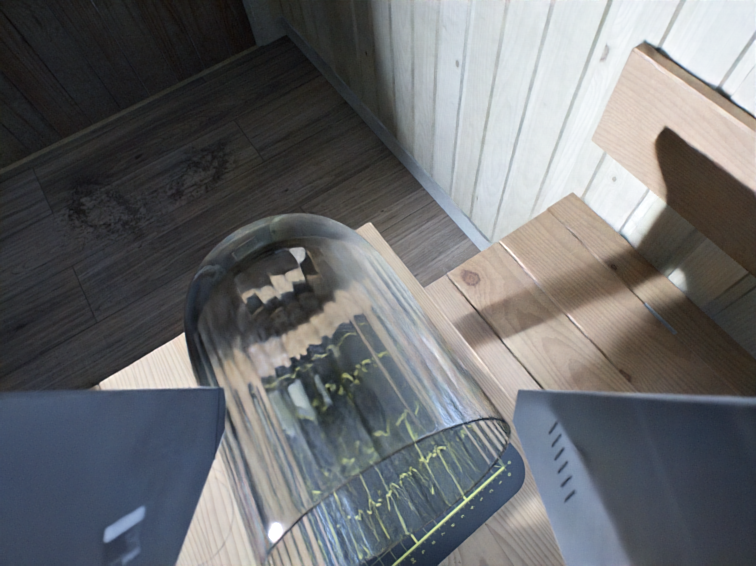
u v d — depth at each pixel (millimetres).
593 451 89
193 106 1656
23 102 1472
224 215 1454
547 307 789
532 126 884
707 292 744
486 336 775
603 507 85
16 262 1436
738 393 713
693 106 580
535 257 828
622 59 654
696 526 62
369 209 1425
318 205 1445
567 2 680
